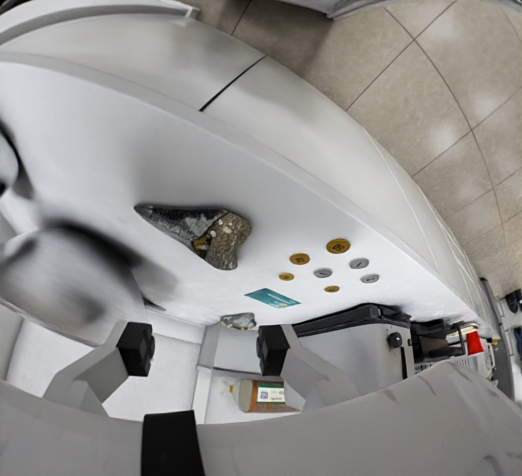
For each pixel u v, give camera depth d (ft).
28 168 0.430
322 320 1.241
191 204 0.541
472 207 3.541
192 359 1.826
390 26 1.495
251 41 1.959
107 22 0.579
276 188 0.471
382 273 0.753
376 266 0.713
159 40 0.690
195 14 1.586
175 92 0.498
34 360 0.994
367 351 0.885
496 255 4.841
